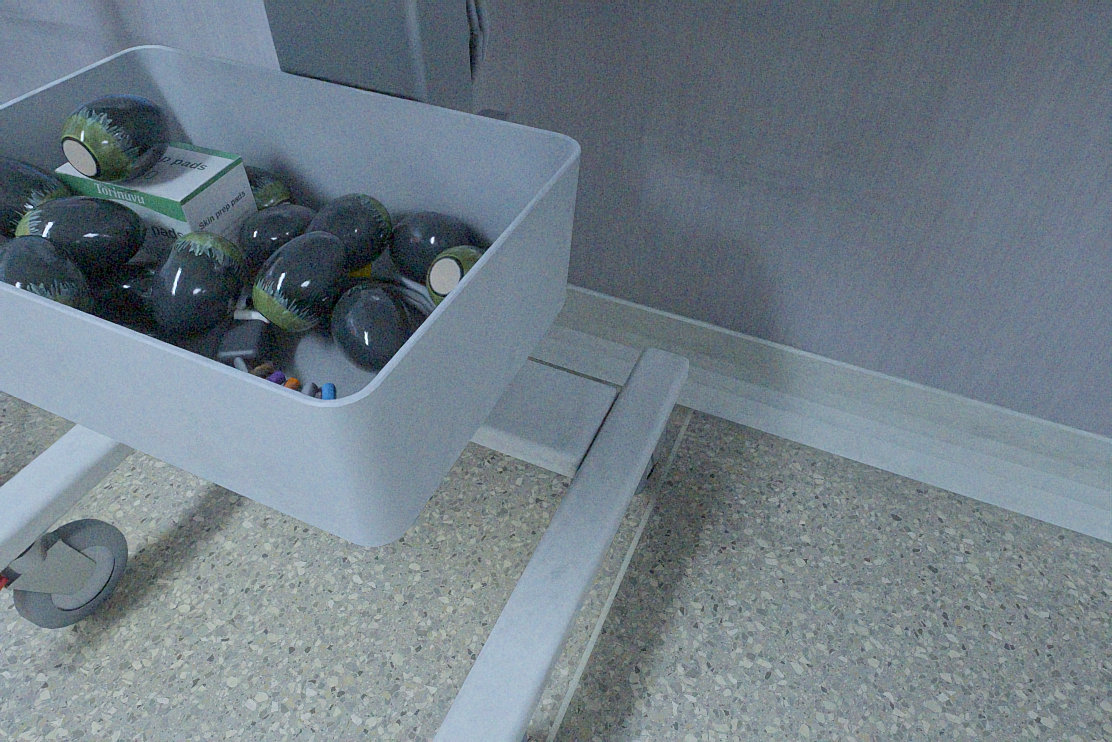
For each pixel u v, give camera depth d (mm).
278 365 468
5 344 388
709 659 676
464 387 387
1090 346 689
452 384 370
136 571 735
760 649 683
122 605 709
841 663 675
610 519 592
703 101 692
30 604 633
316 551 753
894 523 783
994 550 761
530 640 518
